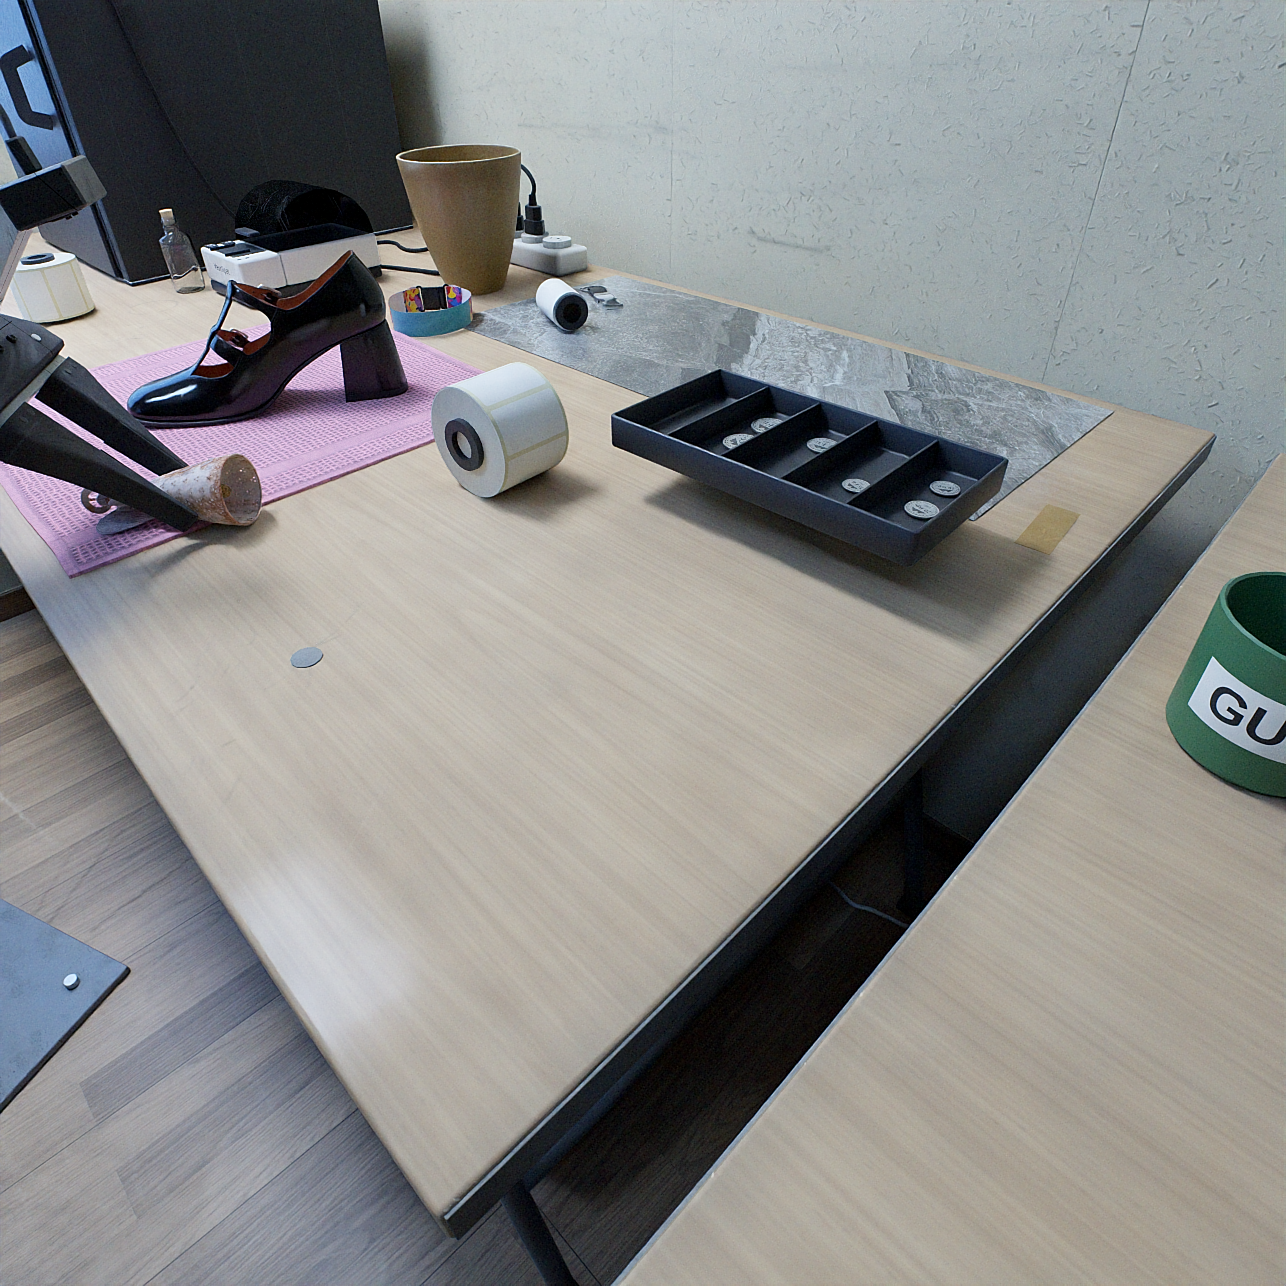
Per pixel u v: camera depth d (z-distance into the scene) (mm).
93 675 438
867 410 710
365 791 372
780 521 561
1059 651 936
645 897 327
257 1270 816
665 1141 918
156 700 421
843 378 771
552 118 1124
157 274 1098
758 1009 1041
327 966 303
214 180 1096
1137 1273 223
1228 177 629
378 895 328
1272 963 298
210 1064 986
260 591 500
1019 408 713
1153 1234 231
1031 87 700
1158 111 642
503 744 395
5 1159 894
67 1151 903
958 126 758
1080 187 709
